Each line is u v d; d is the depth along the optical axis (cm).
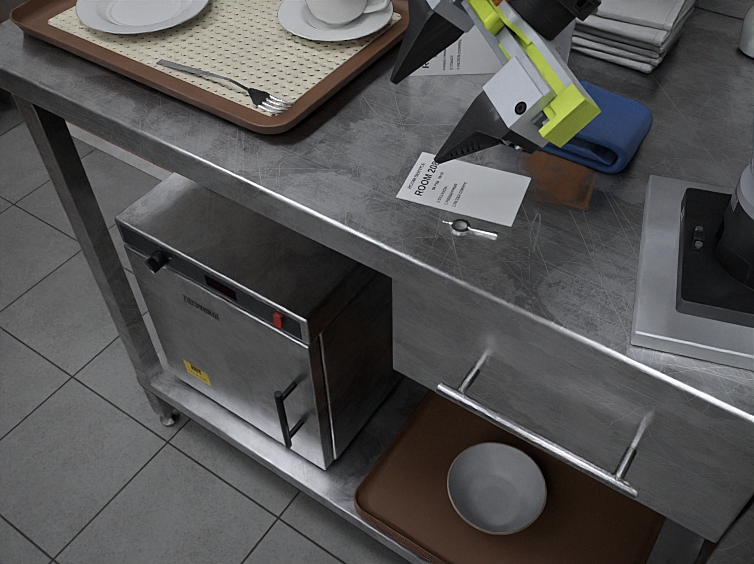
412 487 128.2
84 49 92.1
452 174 75.0
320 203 72.7
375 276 114.6
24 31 94.2
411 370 81.2
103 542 143.2
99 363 171.7
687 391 57.8
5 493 150.4
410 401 143.2
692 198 67.4
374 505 126.2
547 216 70.9
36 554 141.9
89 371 170.3
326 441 126.3
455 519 124.3
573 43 89.3
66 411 163.2
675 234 66.5
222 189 78.5
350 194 73.5
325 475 133.1
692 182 71.1
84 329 178.6
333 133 80.2
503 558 119.7
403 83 86.3
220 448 156.4
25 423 161.3
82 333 177.7
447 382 78.5
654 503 70.9
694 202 67.0
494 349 70.1
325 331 107.7
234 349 120.9
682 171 74.9
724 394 57.2
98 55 91.1
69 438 158.6
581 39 88.7
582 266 66.5
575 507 125.3
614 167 73.7
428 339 75.5
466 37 83.9
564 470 129.9
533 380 69.6
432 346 75.9
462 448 133.1
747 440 57.3
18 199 210.6
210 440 157.7
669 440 63.8
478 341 70.7
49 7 98.6
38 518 146.7
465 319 69.7
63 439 158.5
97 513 147.2
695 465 64.0
